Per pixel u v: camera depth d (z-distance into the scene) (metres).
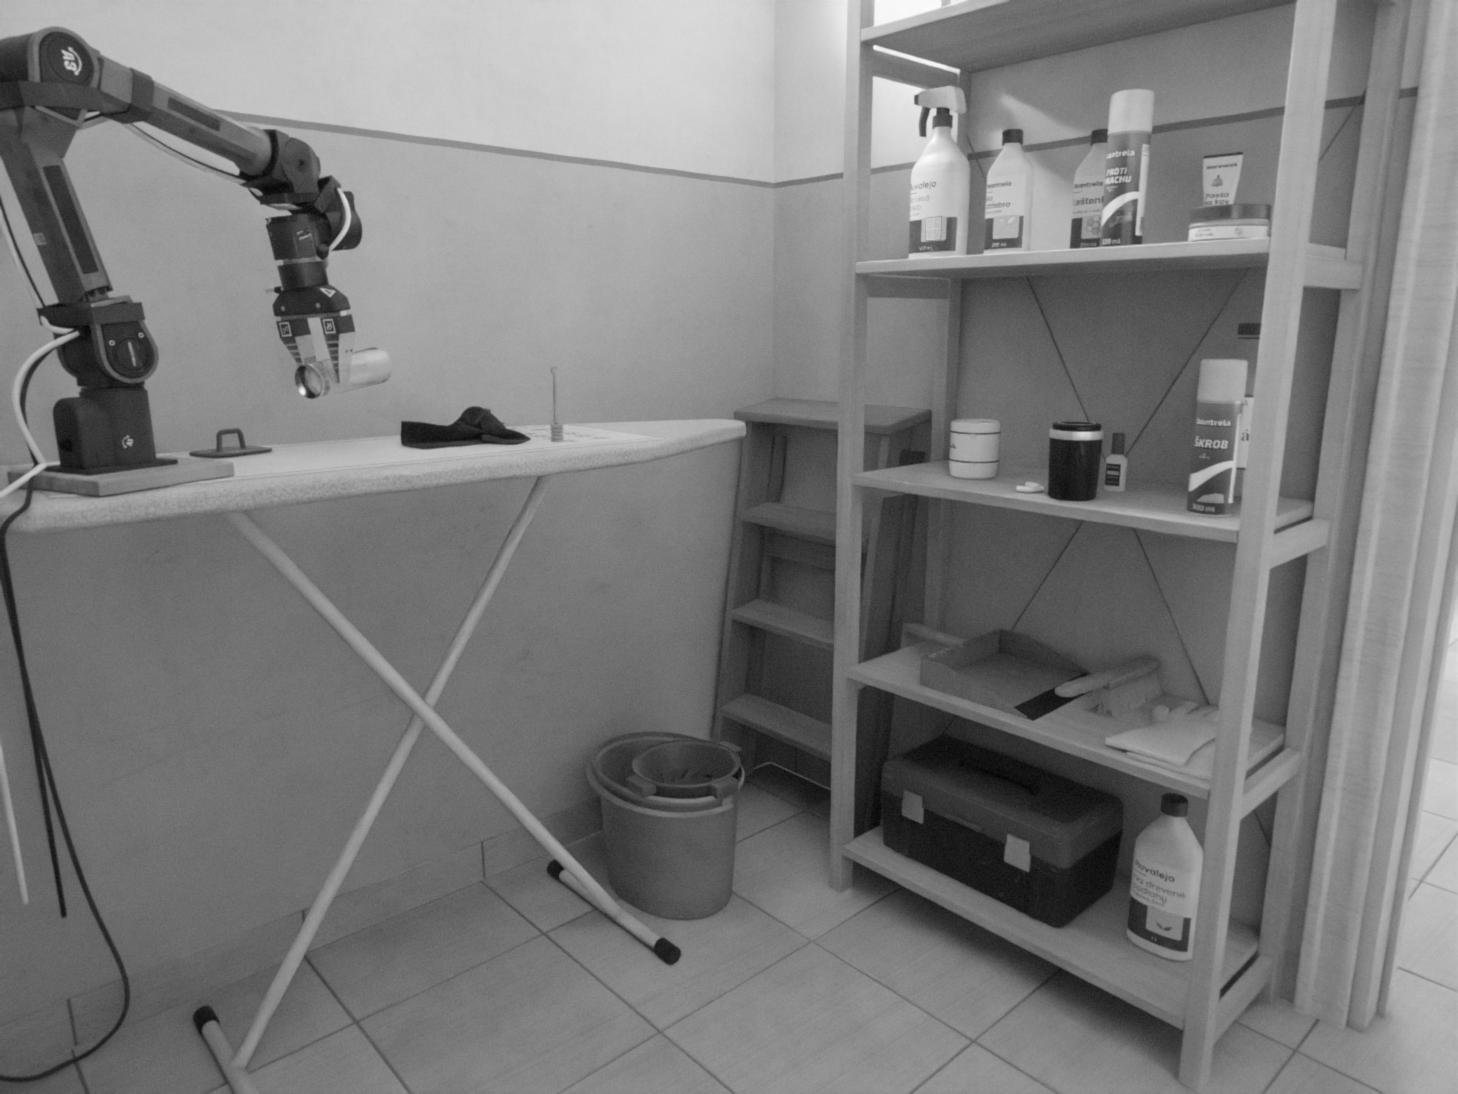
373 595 1.666
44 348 1.008
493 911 1.803
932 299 1.869
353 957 1.672
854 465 1.690
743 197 2.076
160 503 1.027
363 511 1.631
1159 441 1.587
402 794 1.760
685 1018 1.525
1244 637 1.238
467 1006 1.552
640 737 1.985
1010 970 1.637
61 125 0.972
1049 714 1.549
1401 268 1.295
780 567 2.288
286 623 1.575
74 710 1.395
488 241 1.705
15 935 1.390
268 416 1.508
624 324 1.923
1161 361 1.566
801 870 1.937
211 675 1.511
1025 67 1.663
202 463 1.114
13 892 1.380
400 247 1.604
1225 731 1.273
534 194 1.750
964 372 1.840
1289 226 1.133
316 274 1.255
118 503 1.003
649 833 1.743
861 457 1.699
